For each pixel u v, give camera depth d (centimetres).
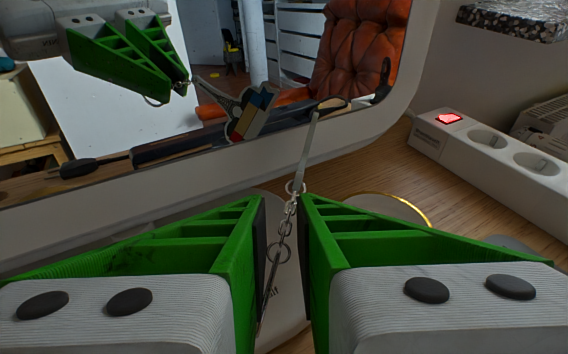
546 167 30.3
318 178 33.5
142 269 5.1
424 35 20.2
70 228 14.9
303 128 19.1
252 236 6.6
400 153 37.6
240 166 18.2
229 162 17.6
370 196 28.8
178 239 5.3
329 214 7.7
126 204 15.8
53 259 22.1
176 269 5.2
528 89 66.5
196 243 5.1
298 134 19.2
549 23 32.8
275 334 18.3
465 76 51.0
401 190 32.1
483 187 31.9
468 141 32.2
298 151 20.0
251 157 18.3
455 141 33.1
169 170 16.0
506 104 65.3
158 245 5.1
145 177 15.5
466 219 29.0
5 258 14.1
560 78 72.0
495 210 30.0
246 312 5.2
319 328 5.1
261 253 7.7
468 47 46.7
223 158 17.3
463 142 32.3
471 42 46.4
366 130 22.3
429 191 32.1
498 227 28.2
